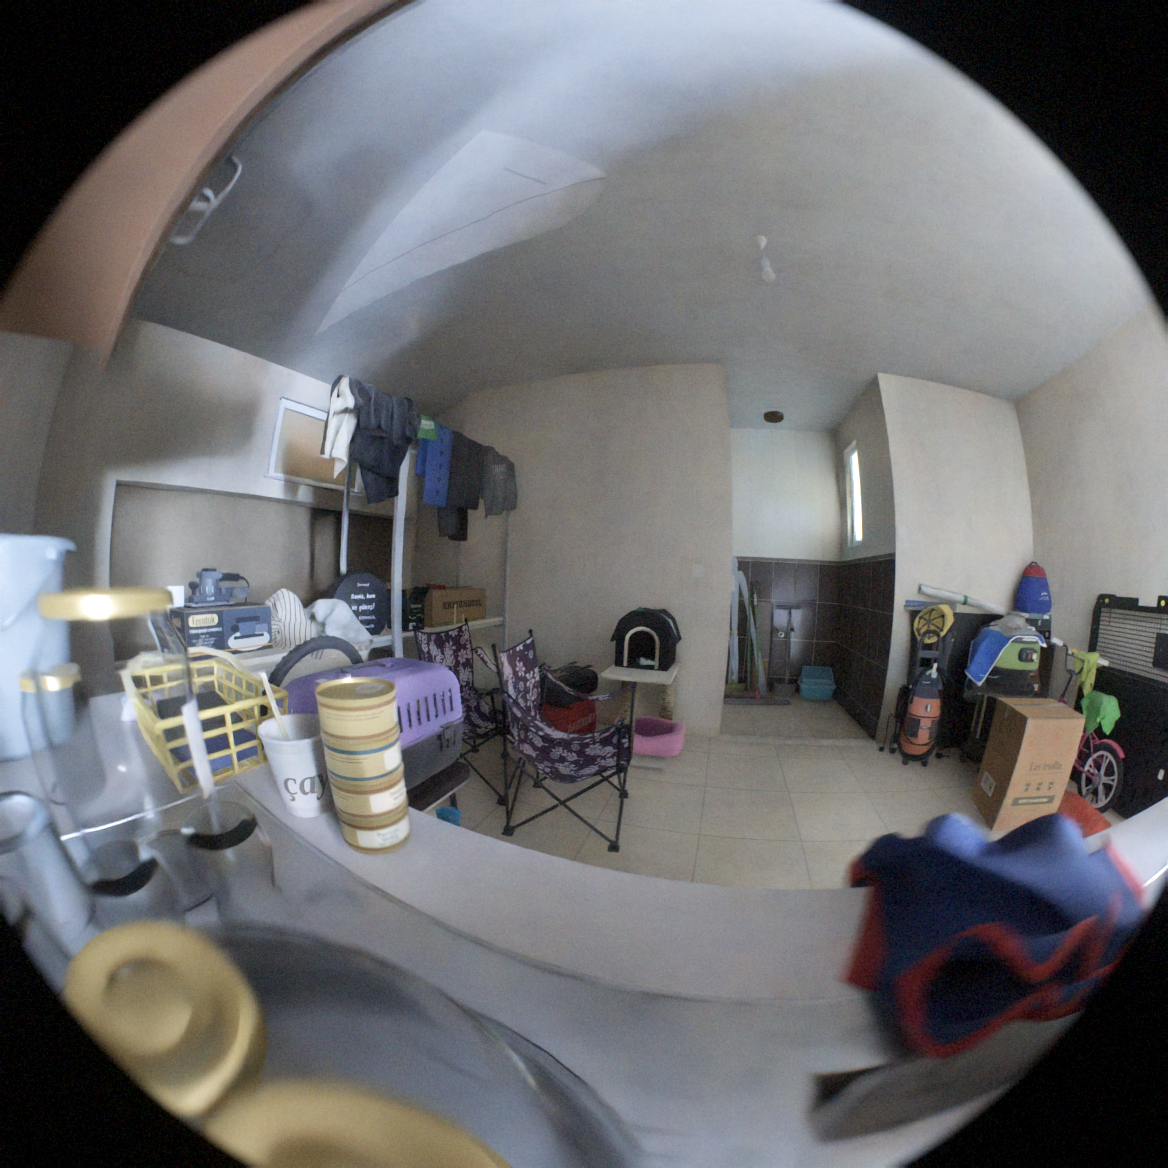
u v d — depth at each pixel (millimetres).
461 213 1181
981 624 1878
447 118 621
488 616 3164
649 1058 98
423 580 3978
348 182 824
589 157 886
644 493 2816
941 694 1984
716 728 2705
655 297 1871
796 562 3718
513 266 1621
